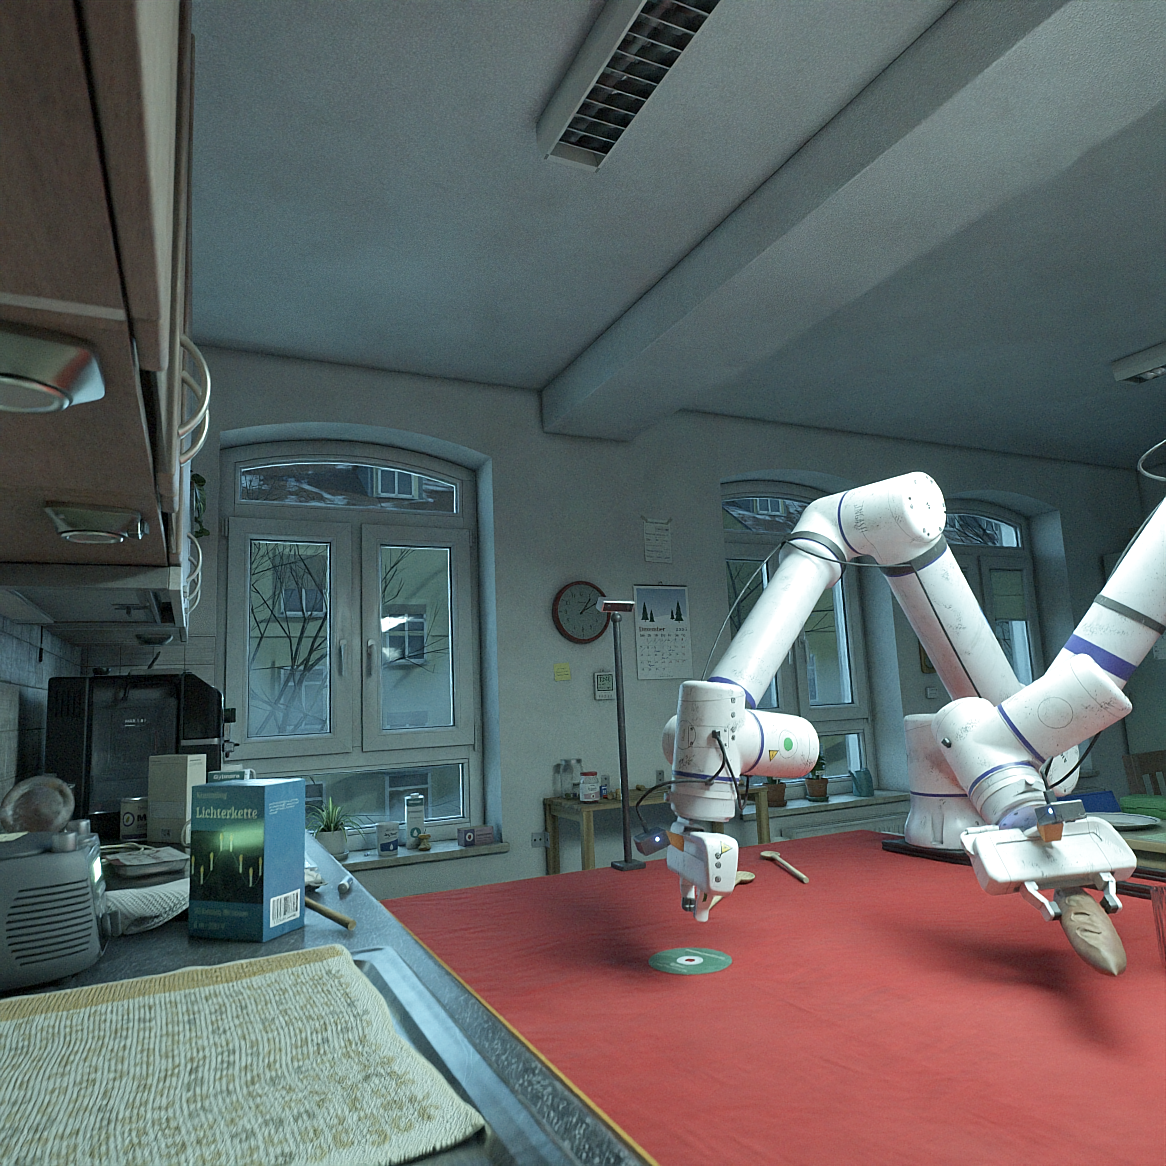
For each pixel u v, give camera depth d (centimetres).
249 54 177.6
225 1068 60.0
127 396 61.8
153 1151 49.0
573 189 229.6
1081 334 342.0
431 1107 52.5
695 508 405.5
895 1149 67.5
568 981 111.4
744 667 144.3
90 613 161.0
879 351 350.1
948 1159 65.8
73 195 38.0
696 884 114.4
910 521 148.6
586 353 333.7
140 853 142.9
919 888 153.7
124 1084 58.3
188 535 181.7
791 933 128.8
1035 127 182.6
